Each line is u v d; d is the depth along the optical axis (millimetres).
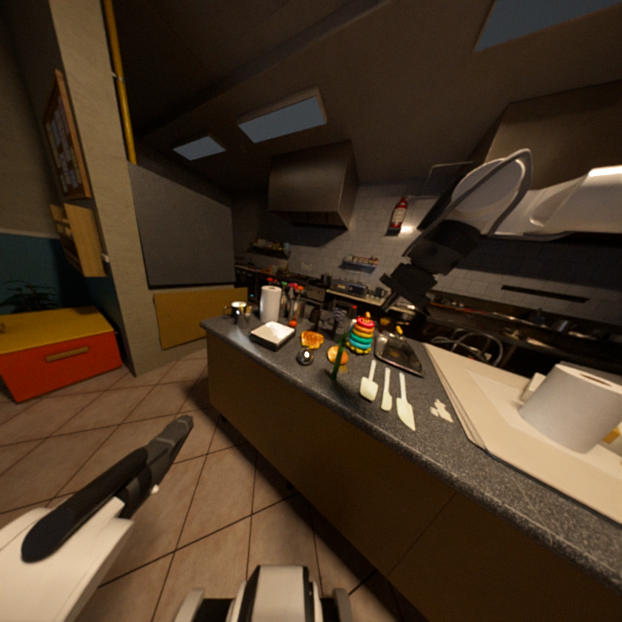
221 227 1503
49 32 682
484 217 203
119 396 1037
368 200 2466
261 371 609
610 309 1578
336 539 645
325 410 481
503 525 305
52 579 135
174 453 307
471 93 1117
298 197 2139
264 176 2859
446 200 247
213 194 3574
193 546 574
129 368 1222
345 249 2793
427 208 2132
